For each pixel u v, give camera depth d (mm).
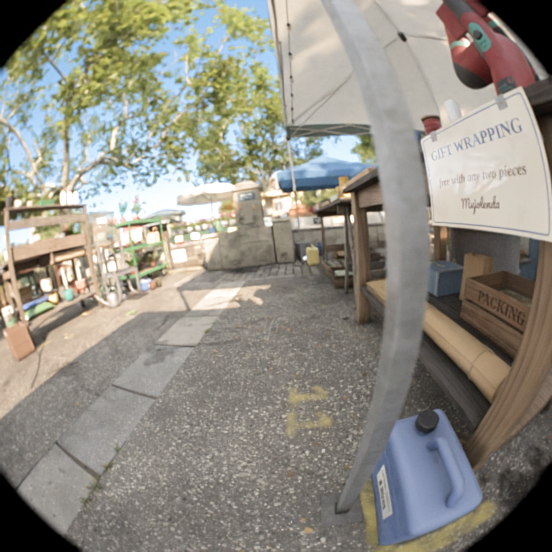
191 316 1672
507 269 708
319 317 1392
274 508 287
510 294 434
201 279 3009
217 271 3501
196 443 512
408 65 1326
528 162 86
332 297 1716
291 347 1084
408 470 191
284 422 603
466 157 207
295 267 3041
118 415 578
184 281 3017
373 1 468
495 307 389
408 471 190
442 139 251
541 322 104
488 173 169
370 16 662
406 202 110
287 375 862
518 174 111
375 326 1143
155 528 167
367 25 73
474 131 164
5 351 713
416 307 123
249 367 948
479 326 463
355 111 2305
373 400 167
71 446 325
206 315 1656
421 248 115
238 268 3520
